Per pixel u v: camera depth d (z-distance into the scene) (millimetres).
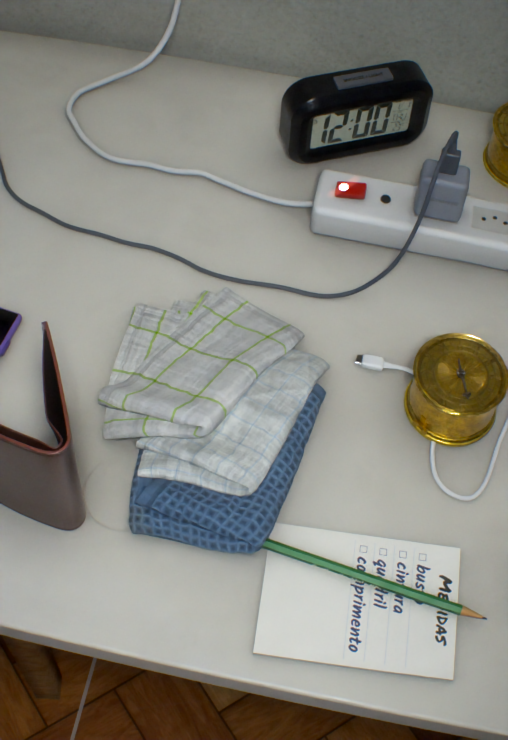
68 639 776
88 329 919
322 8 1027
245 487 811
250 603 794
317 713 1500
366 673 768
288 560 809
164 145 1033
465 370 851
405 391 890
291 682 763
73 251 962
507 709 755
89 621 784
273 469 830
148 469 821
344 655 771
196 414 823
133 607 790
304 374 869
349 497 842
